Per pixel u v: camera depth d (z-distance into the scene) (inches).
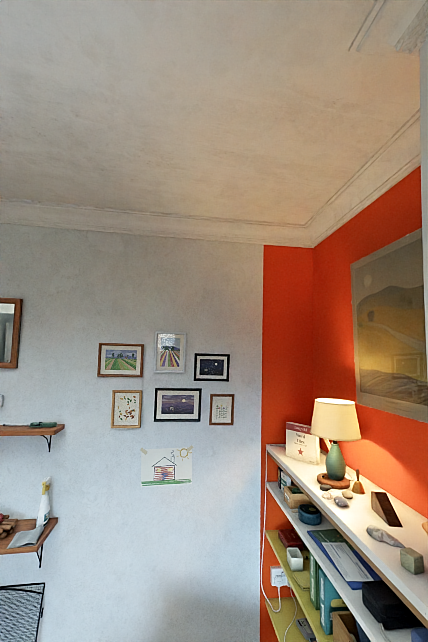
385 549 35.67
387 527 40.27
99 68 37.33
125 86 39.59
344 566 45.16
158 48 34.69
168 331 75.25
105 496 69.98
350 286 63.68
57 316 72.29
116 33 33.33
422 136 28.75
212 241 78.86
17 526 64.68
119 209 72.18
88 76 38.44
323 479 52.83
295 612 68.46
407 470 46.77
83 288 73.64
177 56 35.50
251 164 54.33
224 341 76.80
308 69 36.63
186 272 77.22
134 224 75.18
